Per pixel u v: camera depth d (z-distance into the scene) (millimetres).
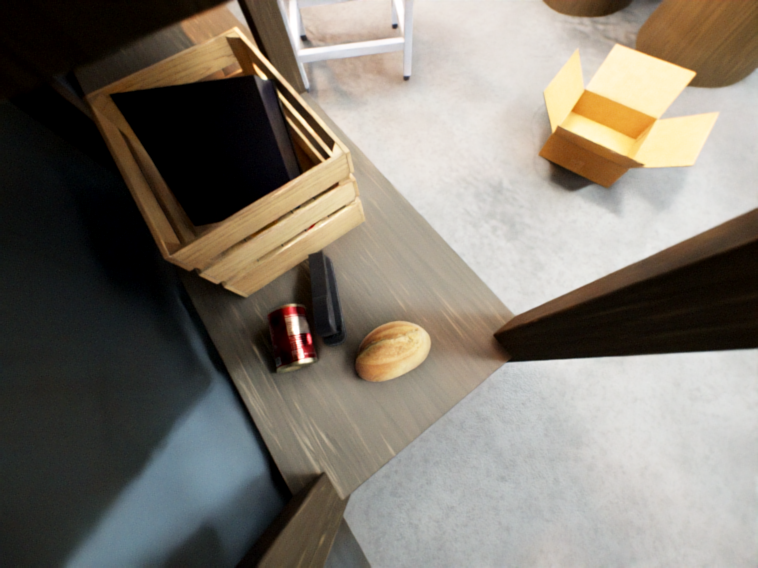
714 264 153
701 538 569
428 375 485
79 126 521
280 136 452
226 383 536
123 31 85
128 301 443
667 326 200
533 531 582
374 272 553
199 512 322
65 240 409
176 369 440
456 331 509
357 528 594
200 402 440
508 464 624
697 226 804
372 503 608
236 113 386
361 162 647
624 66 832
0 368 246
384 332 442
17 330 277
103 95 469
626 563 560
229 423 469
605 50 1064
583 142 740
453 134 950
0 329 265
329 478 439
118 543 240
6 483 206
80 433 268
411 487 616
